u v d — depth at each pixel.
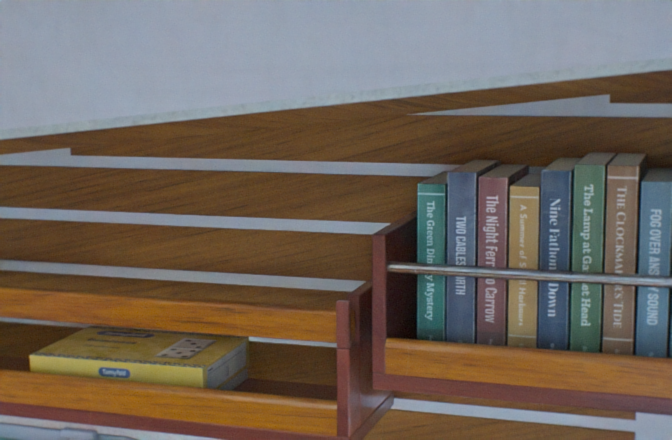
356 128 1.075
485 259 0.945
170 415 1.025
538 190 0.925
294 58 0.722
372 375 1.030
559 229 0.921
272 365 1.141
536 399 0.914
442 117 1.046
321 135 1.087
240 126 1.106
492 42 0.683
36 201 1.200
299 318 0.982
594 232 0.911
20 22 0.752
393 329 0.971
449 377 0.935
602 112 1.004
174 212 1.150
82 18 0.739
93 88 0.774
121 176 1.163
